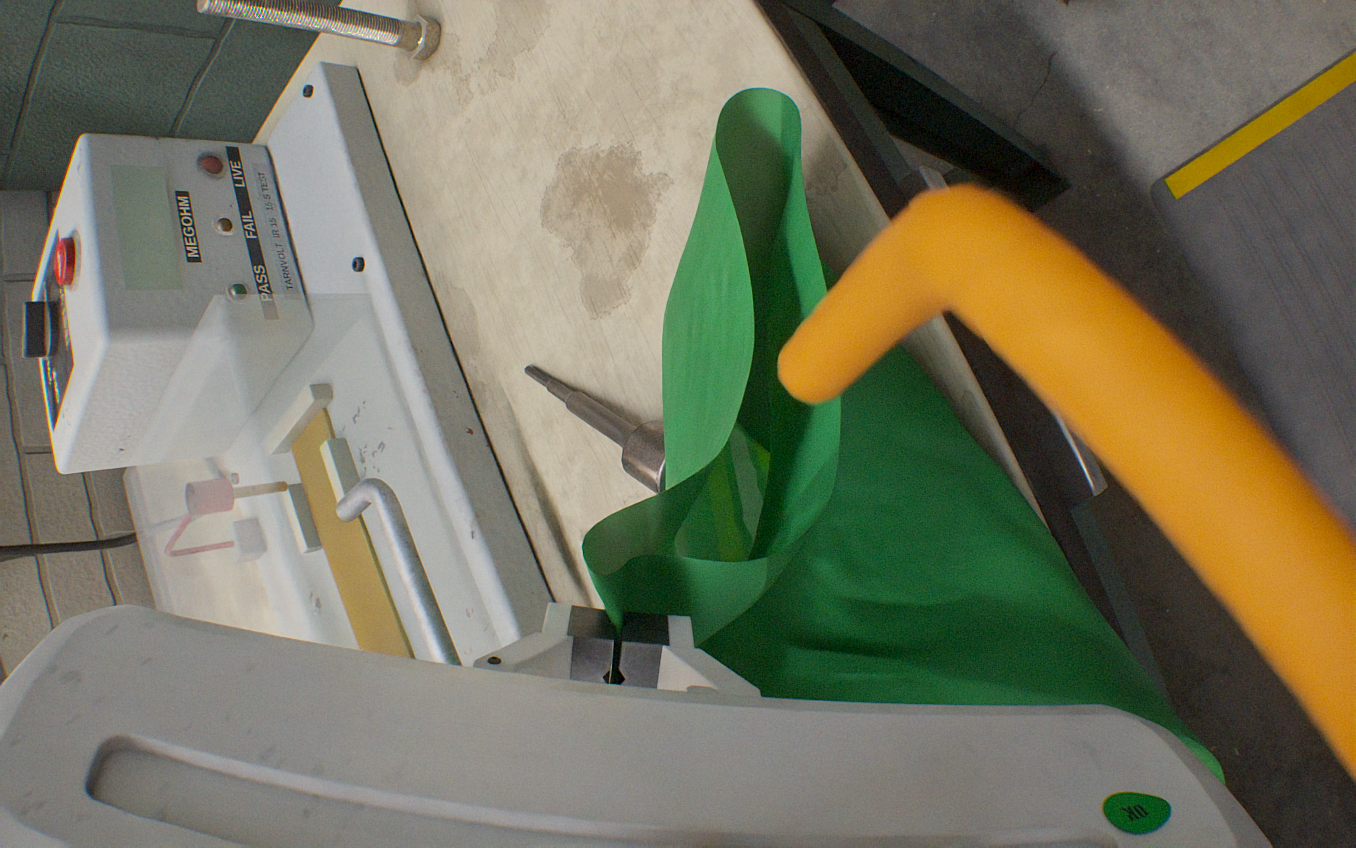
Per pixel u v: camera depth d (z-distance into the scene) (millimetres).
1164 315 1006
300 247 478
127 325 381
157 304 399
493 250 417
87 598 721
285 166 487
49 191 859
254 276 452
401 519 338
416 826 103
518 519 417
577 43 375
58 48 689
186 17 758
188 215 434
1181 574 1012
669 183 350
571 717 130
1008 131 911
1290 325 890
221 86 879
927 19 1162
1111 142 1024
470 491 404
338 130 450
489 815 106
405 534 336
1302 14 829
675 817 110
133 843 82
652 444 337
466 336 434
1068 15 1033
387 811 105
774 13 328
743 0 321
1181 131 962
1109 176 1032
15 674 107
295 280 472
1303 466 897
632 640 176
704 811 111
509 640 387
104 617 129
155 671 118
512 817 106
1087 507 419
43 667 110
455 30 427
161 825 87
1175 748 126
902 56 684
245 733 110
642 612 189
